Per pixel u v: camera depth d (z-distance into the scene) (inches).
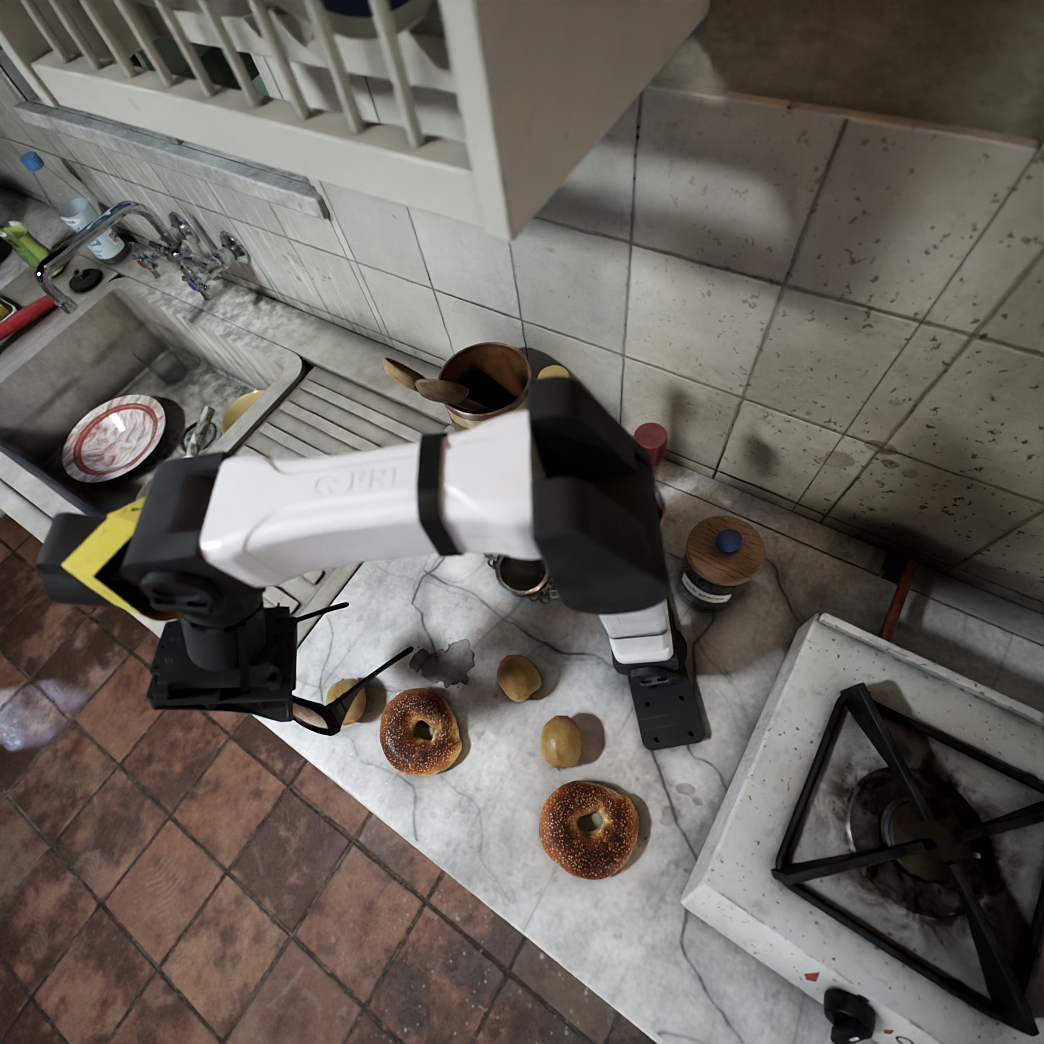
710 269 19.47
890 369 18.83
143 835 58.25
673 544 28.24
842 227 16.00
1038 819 17.35
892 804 19.36
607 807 22.40
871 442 21.81
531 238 22.85
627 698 25.11
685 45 14.80
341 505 10.58
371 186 12.04
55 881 57.30
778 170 15.71
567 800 22.54
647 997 20.20
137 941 53.82
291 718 19.41
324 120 11.84
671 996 20.13
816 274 17.54
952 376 17.83
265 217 32.95
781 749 20.60
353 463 10.99
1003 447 18.90
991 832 17.37
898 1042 17.52
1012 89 12.14
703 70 15.04
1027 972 16.60
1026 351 16.03
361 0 12.25
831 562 26.70
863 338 18.43
